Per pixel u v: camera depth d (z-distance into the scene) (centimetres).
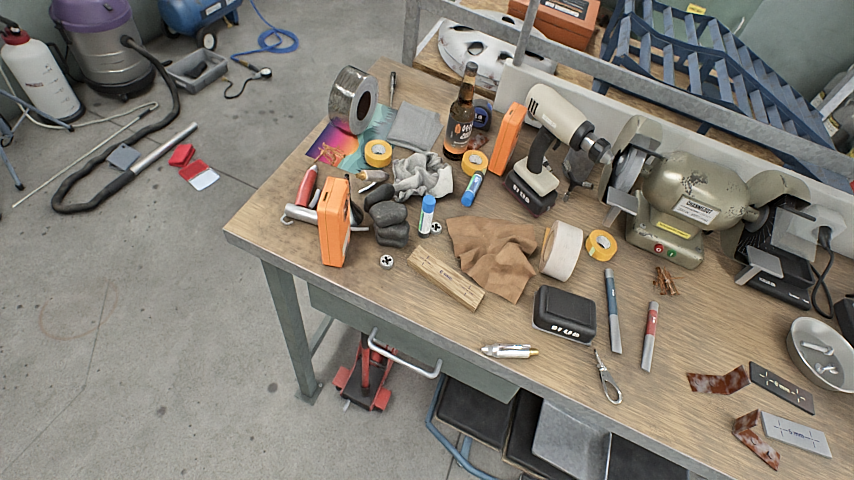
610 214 84.8
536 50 106.8
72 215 172.9
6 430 126.2
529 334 74.5
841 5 293.4
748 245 80.3
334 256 72.7
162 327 152.5
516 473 144.6
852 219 96.9
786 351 82.6
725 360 78.7
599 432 146.8
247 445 135.2
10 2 182.0
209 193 192.0
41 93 188.4
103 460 126.1
